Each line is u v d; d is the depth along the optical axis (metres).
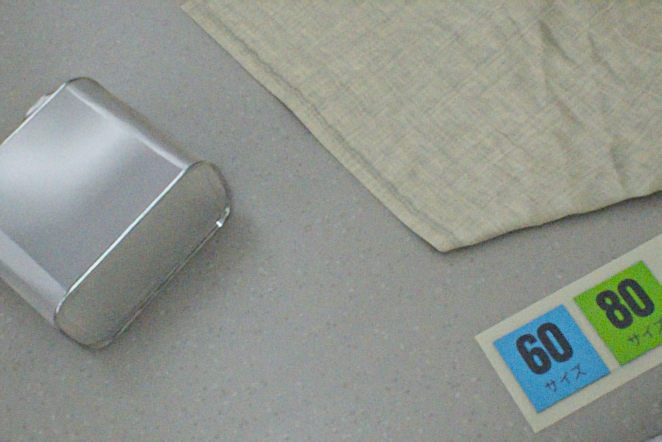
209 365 0.433
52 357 0.450
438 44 0.493
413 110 0.484
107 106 0.449
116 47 0.547
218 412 0.421
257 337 0.436
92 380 0.440
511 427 0.393
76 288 0.405
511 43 0.486
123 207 0.415
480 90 0.482
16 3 0.582
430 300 0.430
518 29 0.488
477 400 0.402
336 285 0.442
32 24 0.570
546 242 0.434
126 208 0.415
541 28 0.487
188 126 0.507
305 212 0.466
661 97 0.447
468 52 0.488
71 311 0.410
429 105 0.483
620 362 0.397
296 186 0.475
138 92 0.526
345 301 0.437
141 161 0.427
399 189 0.461
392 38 0.505
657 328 0.402
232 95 0.513
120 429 0.425
